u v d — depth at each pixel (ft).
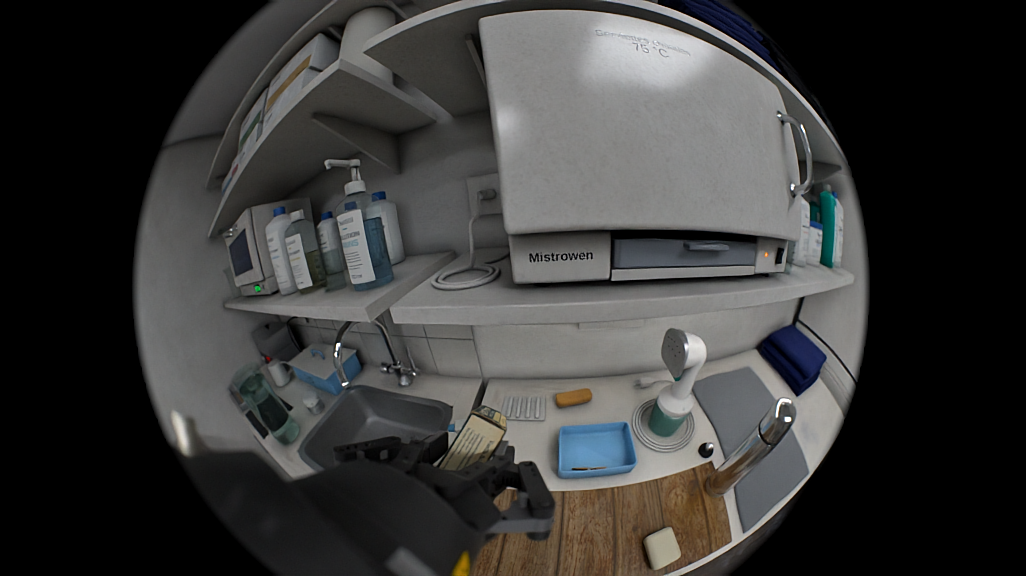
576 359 1.949
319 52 0.513
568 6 0.308
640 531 0.560
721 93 0.274
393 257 1.531
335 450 0.293
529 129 0.486
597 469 1.010
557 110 0.453
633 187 0.490
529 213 0.569
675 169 0.440
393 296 1.002
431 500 0.171
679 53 0.263
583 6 0.293
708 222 0.464
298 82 0.553
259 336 2.035
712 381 1.414
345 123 0.927
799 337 0.870
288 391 1.851
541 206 0.557
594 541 0.606
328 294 1.062
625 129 0.435
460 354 2.117
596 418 1.522
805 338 0.784
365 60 0.620
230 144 0.793
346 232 0.900
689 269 0.608
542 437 1.454
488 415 0.570
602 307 0.635
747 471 0.357
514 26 0.350
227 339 1.635
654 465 0.972
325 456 1.383
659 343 1.743
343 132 0.933
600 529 0.674
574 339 1.877
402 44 0.460
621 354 1.851
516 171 0.535
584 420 1.531
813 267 0.455
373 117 1.033
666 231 1.148
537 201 0.554
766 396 0.885
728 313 1.484
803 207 0.398
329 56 0.607
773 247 0.460
